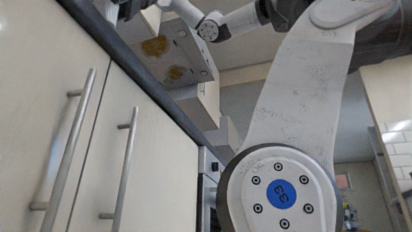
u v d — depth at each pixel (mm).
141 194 505
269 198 237
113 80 464
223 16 911
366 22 350
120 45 467
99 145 407
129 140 432
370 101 2170
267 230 224
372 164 5790
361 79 2313
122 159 460
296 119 324
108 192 413
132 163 489
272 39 2444
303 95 338
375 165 5692
